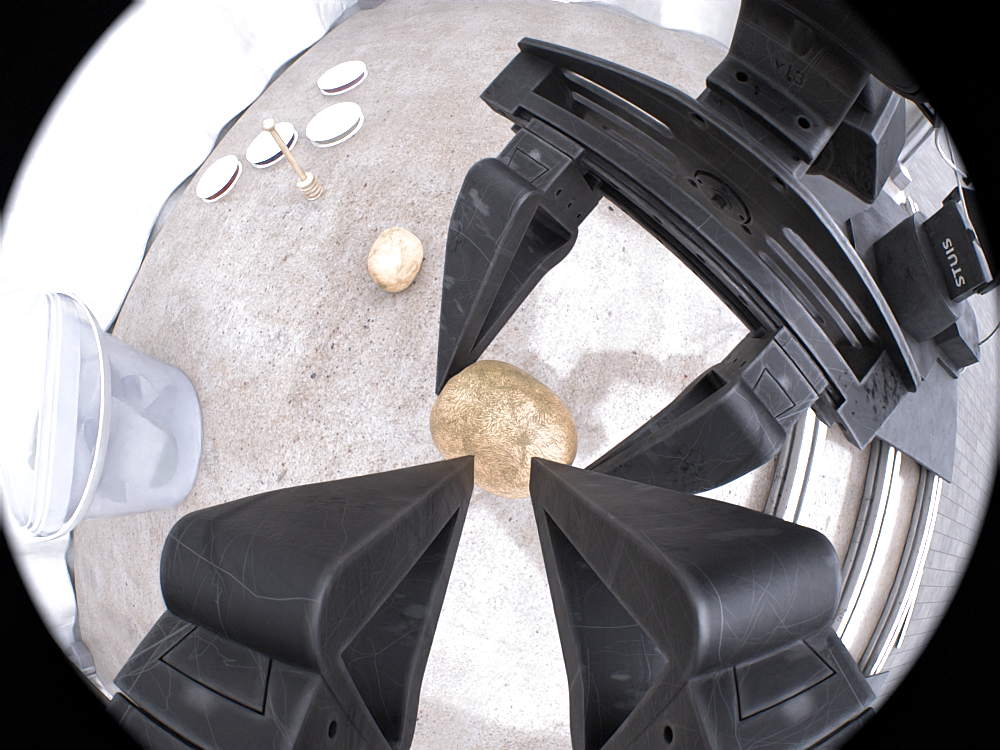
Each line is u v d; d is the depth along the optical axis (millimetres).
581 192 106
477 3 432
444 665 233
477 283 105
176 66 247
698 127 64
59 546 235
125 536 262
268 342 301
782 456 247
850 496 236
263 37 348
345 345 295
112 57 137
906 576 182
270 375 294
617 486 60
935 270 161
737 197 78
